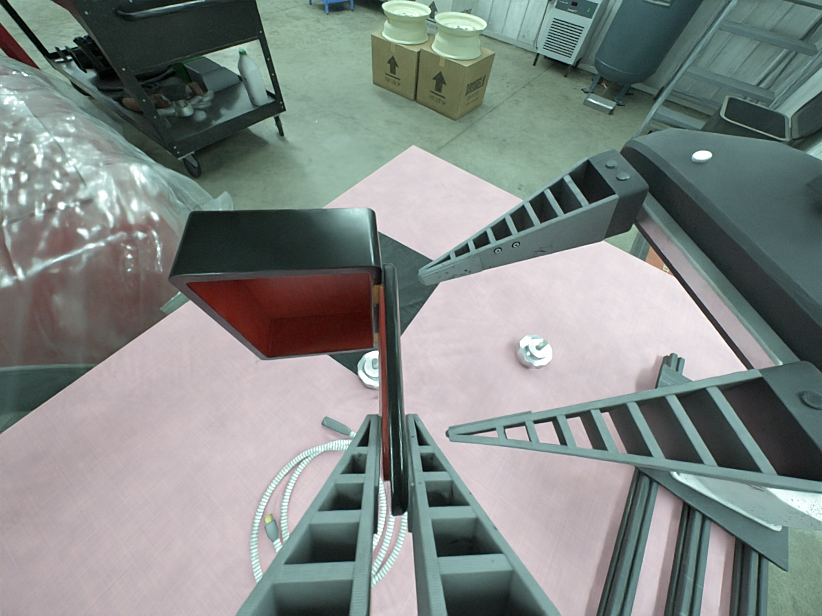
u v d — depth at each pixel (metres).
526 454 0.380
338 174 1.991
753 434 0.085
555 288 0.529
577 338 0.478
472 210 0.623
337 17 3.622
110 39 1.210
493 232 0.143
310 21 3.479
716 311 0.100
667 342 0.487
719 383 0.079
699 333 0.501
